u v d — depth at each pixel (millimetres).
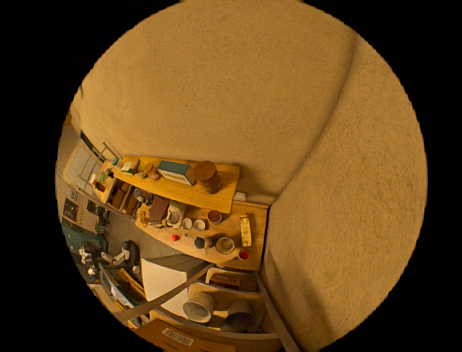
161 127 378
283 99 236
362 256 75
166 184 499
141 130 392
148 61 114
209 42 113
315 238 248
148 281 548
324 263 168
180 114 321
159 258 927
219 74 198
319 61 108
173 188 488
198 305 312
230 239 795
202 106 292
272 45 112
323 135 277
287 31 66
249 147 427
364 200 113
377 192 84
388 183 60
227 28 78
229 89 237
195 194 473
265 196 835
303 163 432
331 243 175
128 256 1028
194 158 557
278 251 516
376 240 60
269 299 314
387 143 57
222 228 907
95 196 960
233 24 68
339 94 157
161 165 438
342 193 183
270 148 410
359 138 128
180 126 372
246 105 276
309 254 247
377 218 73
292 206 489
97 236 861
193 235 865
